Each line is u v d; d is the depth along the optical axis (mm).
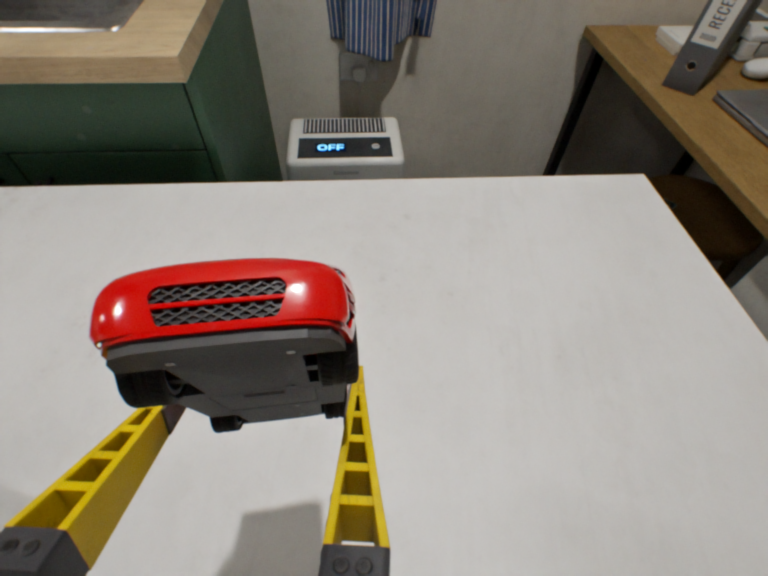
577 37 1233
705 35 870
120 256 641
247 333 102
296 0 1108
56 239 660
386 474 456
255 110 1137
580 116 1436
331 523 130
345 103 1340
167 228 682
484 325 581
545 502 443
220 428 214
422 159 1527
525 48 1247
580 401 515
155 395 123
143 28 682
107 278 614
